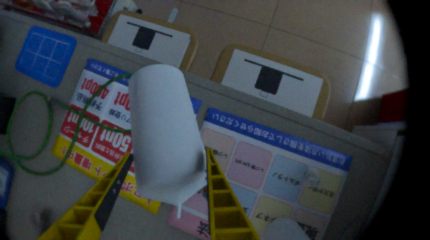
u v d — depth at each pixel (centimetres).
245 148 35.6
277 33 115.9
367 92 101.7
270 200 33.5
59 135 43.0
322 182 32.3
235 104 37.1
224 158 36.0
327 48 109.3
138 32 62.9
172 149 16.2
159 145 16.4
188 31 60.0
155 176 15.2
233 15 122.3
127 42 63.1
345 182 31.6
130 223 37.6
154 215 37.0
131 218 37.7
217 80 56.4
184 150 16.3
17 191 43.6
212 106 37.8
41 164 43.1
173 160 15.6
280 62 53.9
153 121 17.7
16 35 50.2
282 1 117.8
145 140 17.1
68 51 45.4
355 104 102.4
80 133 42.0
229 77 55.7
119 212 38.3
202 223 35.1
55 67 45.5
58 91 44.7
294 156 33.8
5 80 48.8
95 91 42.7
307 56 110.9
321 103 50.4
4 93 47.7
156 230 36.5
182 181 15.1
